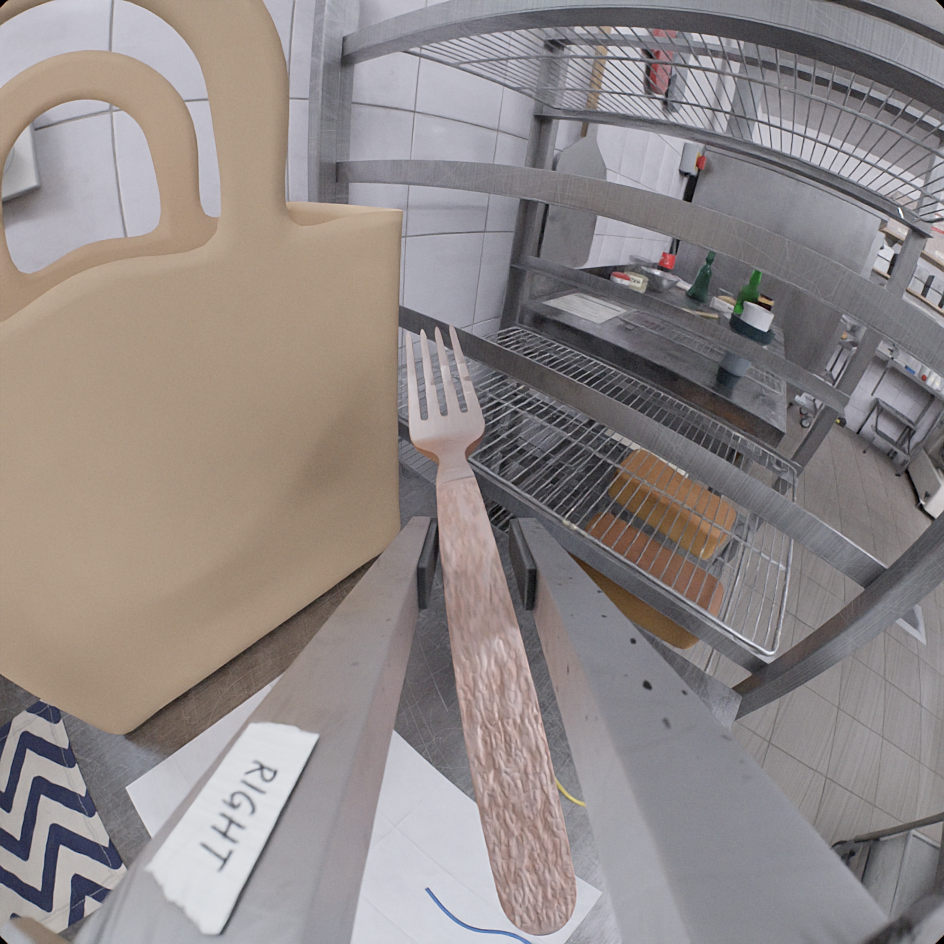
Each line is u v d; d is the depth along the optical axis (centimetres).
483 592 8.4
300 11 22.5
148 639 15.2
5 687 14.0
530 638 26.2
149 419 11.3
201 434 13.6
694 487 57.3
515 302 75.7
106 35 11.6
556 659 5.4
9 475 7.5
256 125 8.6
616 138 80.0
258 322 13.3
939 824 43.2
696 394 65.3
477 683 7.6
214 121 7.6
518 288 73.6
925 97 5.6
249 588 20.0
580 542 36.1
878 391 246.2
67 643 11.2
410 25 19.6
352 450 21.6
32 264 19.6
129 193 24.0
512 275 71.2
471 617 8.2
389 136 42.0
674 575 43.7
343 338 17.1
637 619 44.4
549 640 5.9
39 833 8.4
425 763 19.1
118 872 9.3
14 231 16.5
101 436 9.9
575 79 57.3
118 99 9.5
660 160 105.6
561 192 21.9
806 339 130.2
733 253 17.2
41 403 7.7
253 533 18.3
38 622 9.8
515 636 7.9
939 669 94.9
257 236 11.3
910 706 85.2
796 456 51.8
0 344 5.8
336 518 23.5
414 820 16.5
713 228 17.2
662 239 146.1
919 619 118.6
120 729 15.0
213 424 13.8
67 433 8.8
